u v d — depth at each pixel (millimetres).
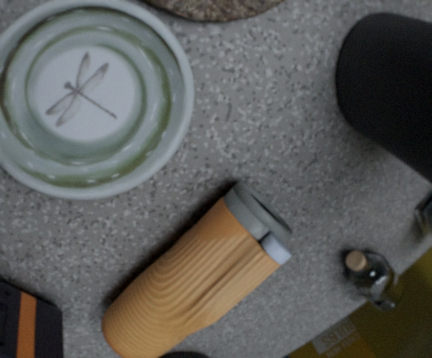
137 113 172
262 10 149
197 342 294
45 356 186
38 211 200
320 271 278
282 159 212
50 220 204
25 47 141
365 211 253
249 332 303
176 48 144
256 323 297
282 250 167
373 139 183
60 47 148
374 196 246
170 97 164
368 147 220
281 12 164
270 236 172
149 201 210
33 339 190
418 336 551
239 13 148
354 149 219
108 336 213
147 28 141
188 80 152
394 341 731
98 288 239
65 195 171
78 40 148
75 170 177
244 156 206
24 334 188
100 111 168
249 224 179
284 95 190
